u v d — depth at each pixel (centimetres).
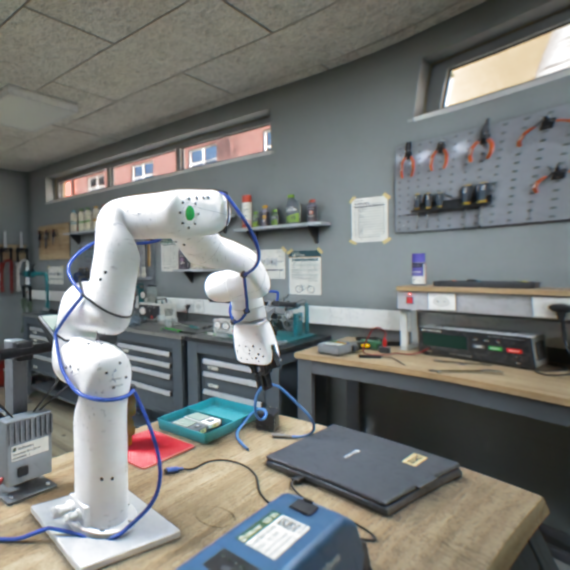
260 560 52.0
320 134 279.3
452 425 235.7
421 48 242.9
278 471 95.5
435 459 97.9
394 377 190.2
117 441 73.0
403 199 244.3
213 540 71.9
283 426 122.2
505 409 170.1
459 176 228.8
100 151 446.1
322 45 243.8
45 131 391.0
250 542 55.1
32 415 88.5
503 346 198.3
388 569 68.2
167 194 74.6
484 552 76.6
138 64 264.4
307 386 219.3
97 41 236.3
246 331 107.7
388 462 94.5
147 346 312.1
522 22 232.1
